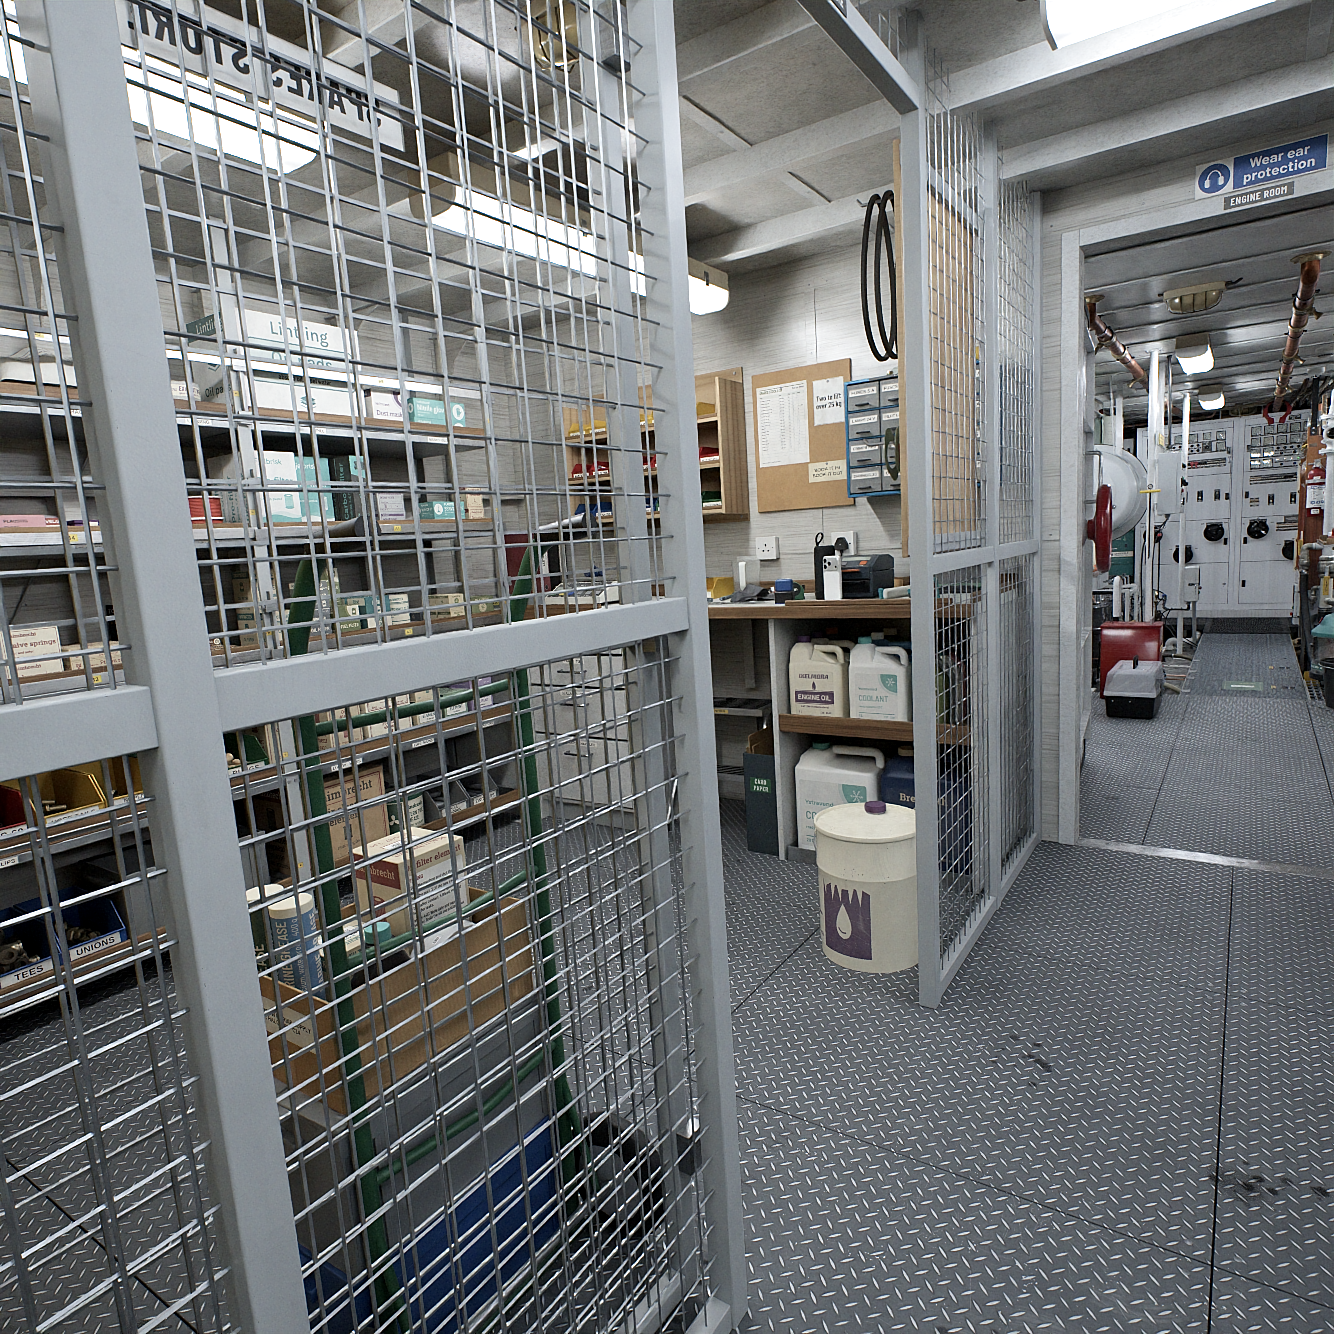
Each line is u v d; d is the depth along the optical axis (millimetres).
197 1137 1694
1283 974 2023
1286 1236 1302
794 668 2860
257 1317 607
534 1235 1338
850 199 2561
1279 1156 1462
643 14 958
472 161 2070
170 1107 1795
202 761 562
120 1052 2015
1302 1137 1502
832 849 2156
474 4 1555
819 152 2075
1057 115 2133
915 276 1735
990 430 2254
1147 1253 1288
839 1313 1222
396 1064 1129
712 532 3501
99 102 500
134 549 524
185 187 2207
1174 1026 1848
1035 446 2737
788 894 2654
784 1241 1353
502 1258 1280
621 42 928
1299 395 6976
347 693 657
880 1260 1306
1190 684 5414
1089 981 2048
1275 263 3338
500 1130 1272
